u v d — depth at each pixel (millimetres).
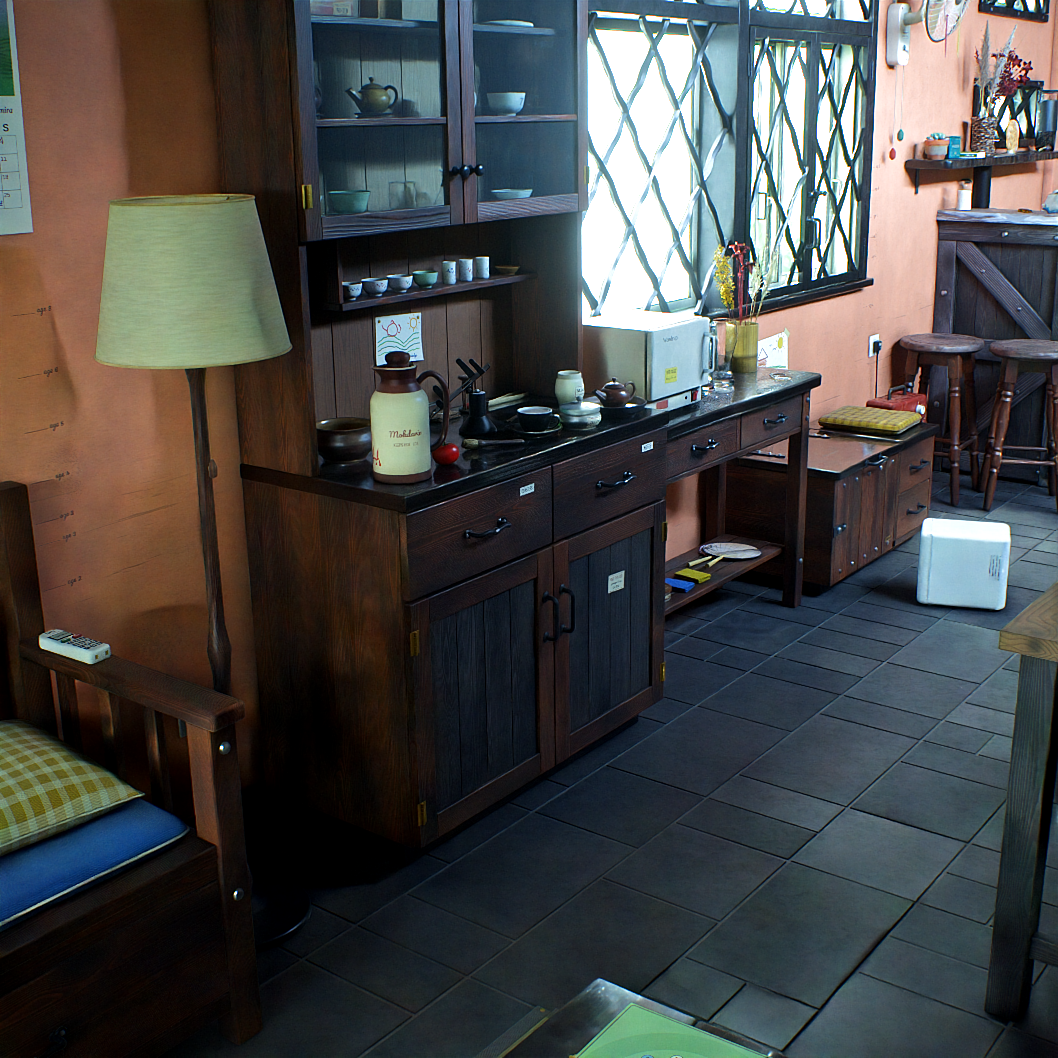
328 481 2868
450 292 3346
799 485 4478
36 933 2087
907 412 5186
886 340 5763
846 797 3332
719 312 4559
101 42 2594
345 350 3216
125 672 2428
